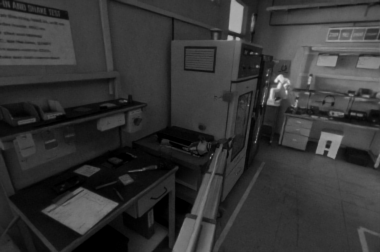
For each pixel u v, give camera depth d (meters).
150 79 1.813
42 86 1.100
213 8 2.487
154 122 2.000
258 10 3.947
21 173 1.069
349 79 3.469
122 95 1.583
